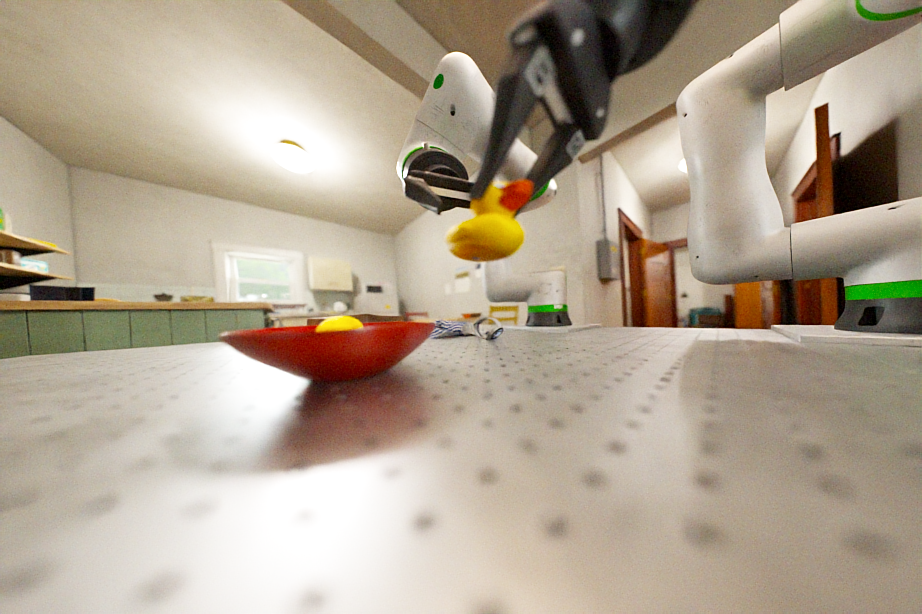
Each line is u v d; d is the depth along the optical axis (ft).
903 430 0.303
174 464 0.285
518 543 0.172
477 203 0.614
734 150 1.235
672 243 11.054
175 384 0.673
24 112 5.091
